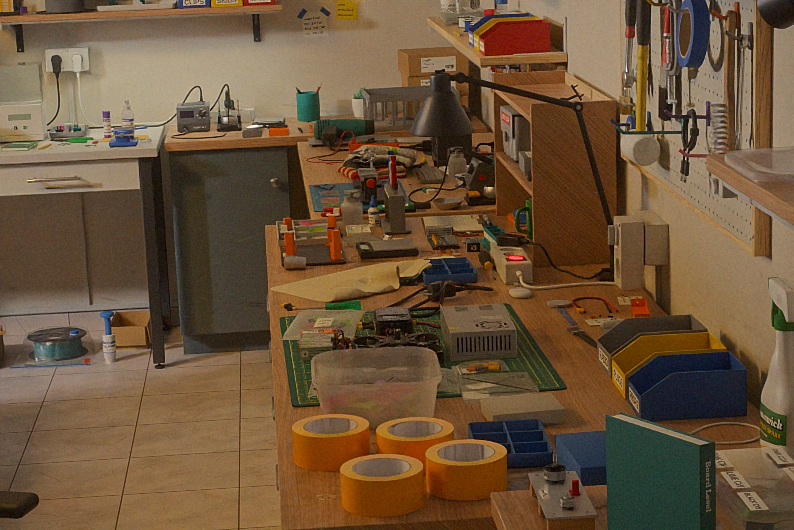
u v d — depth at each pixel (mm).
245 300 5978
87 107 6270
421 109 3555
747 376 2901
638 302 3428
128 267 6403
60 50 6176
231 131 6017
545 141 3754
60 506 4631
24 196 6317
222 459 4955
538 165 3764
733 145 2777
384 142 5413
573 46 4324
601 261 3820
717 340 2891
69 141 5898
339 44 6298
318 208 4557
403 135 5880
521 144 4149
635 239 3412
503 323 3137
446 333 3175
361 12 6281
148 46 6243
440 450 2477
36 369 5948
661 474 1808
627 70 3454
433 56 6078
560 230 3798
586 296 3535
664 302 3481
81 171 5738
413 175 5013
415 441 2519
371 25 6293
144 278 6416
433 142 5158
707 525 1769
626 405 2816
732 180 2088
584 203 3790
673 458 1788
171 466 4913
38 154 5691
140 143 5822
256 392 5586
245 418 5322
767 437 2453
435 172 5029
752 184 2004
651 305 3444
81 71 6242
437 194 4555
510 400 2780
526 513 2193
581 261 3816
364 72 6326
